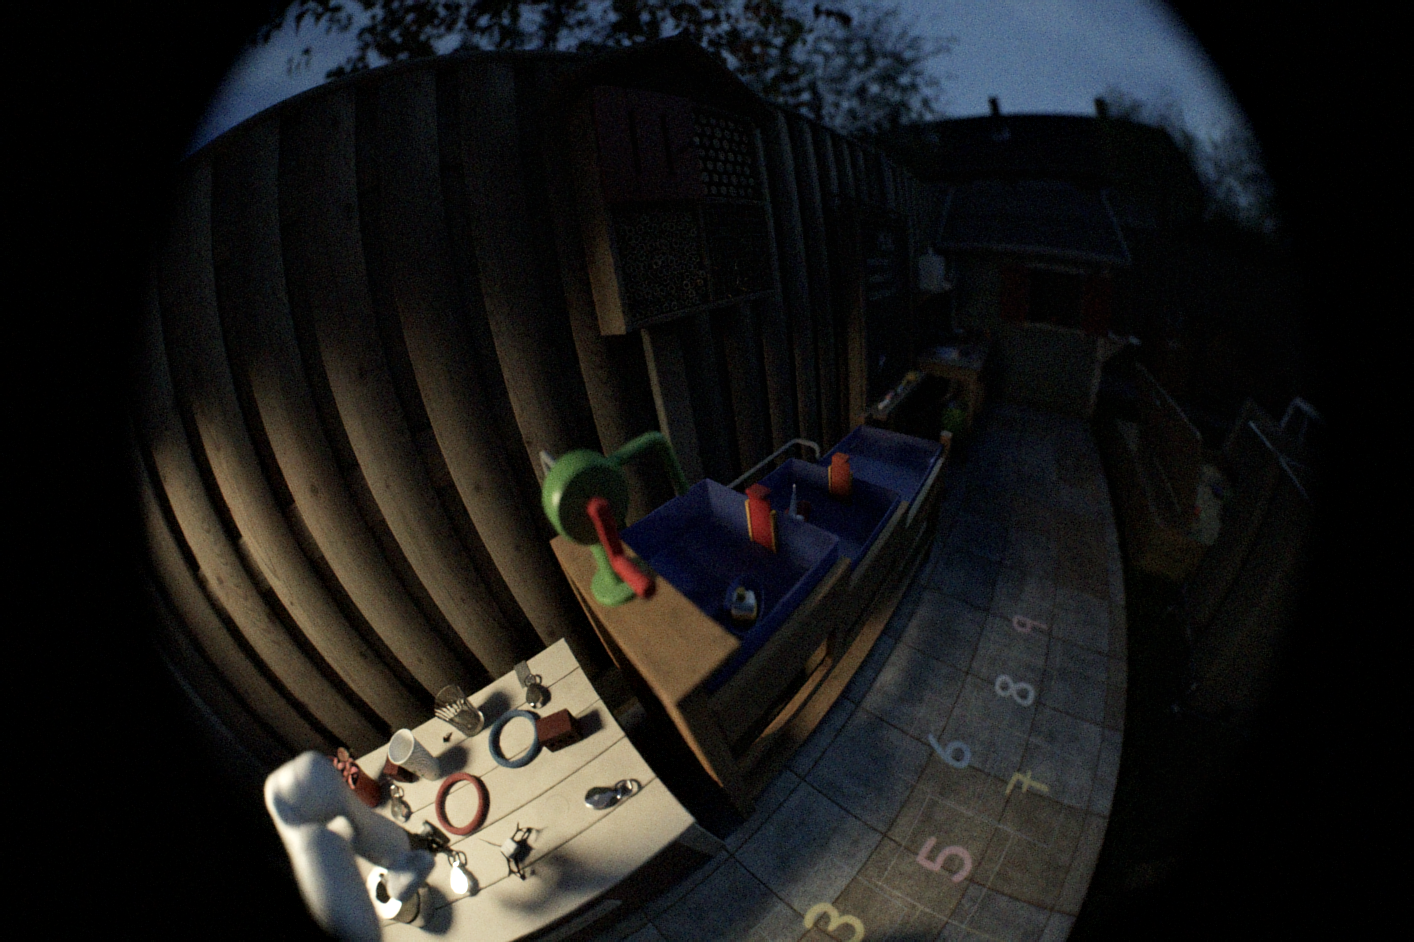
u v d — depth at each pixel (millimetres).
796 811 662
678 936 360
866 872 457
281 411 301
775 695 503
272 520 292
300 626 324
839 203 1364
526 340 658
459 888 186
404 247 431
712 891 478
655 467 1006
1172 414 758
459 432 591
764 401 1291
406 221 418
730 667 428
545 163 577
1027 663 811
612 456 451
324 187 266
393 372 491
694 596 654
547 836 332
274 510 296
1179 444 695
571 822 363
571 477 388
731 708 411
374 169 339
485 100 435
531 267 627
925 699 863
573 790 419
